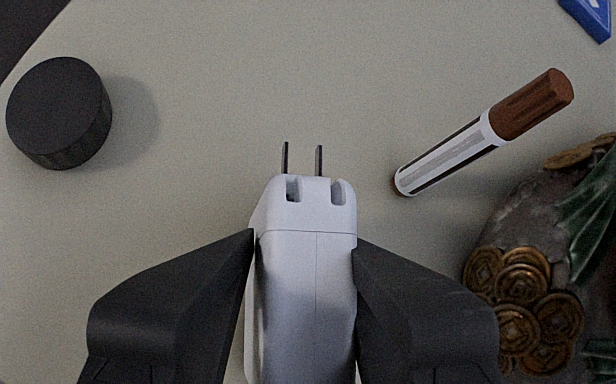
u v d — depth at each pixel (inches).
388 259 4.23
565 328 6.23
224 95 8.13
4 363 5.64
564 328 6.24
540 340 6.44
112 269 6.72
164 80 7.90
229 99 8.13
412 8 10.14
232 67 8.34
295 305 4.29
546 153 10.03
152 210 7.19
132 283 3.24
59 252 6.52
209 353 4.05
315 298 4.37
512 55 10.74
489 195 9.10
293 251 4.44
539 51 11.22
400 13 9.97
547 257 6.75
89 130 6.42
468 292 3.22
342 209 4.71
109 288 6.62
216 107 8.02
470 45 10.33
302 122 8.39
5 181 6.53
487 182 9.19
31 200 6.60
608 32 12.01
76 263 6.56
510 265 6.97
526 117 4.66
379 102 8.99
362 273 4.13
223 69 8.28
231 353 6.86
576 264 6.40
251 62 8.48
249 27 8.72
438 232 8.50
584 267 6.24
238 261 4.73
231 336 4.52
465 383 2.57
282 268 4.37
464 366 2.72
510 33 11.03
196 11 8.51
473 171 9.16
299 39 8.94
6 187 6.51
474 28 10.60
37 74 6.31
